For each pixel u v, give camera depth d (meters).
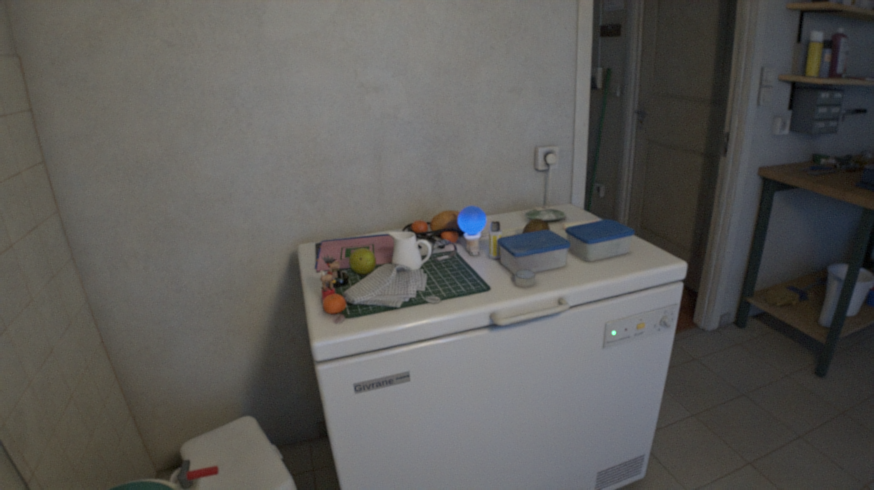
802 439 1.696
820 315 2.096
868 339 2.257
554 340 1.199
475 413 1.200
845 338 2.287
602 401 1.348
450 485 1.267
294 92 1.416
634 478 1.558
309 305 1.128
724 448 1.706
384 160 1.583
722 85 2.420
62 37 1.148
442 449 1.208
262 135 1.429
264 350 1.678
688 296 2.821
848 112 2.230
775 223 2.365
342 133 1.508
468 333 1.109
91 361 1.357
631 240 1.421
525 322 1.149
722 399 1.962
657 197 3.058
